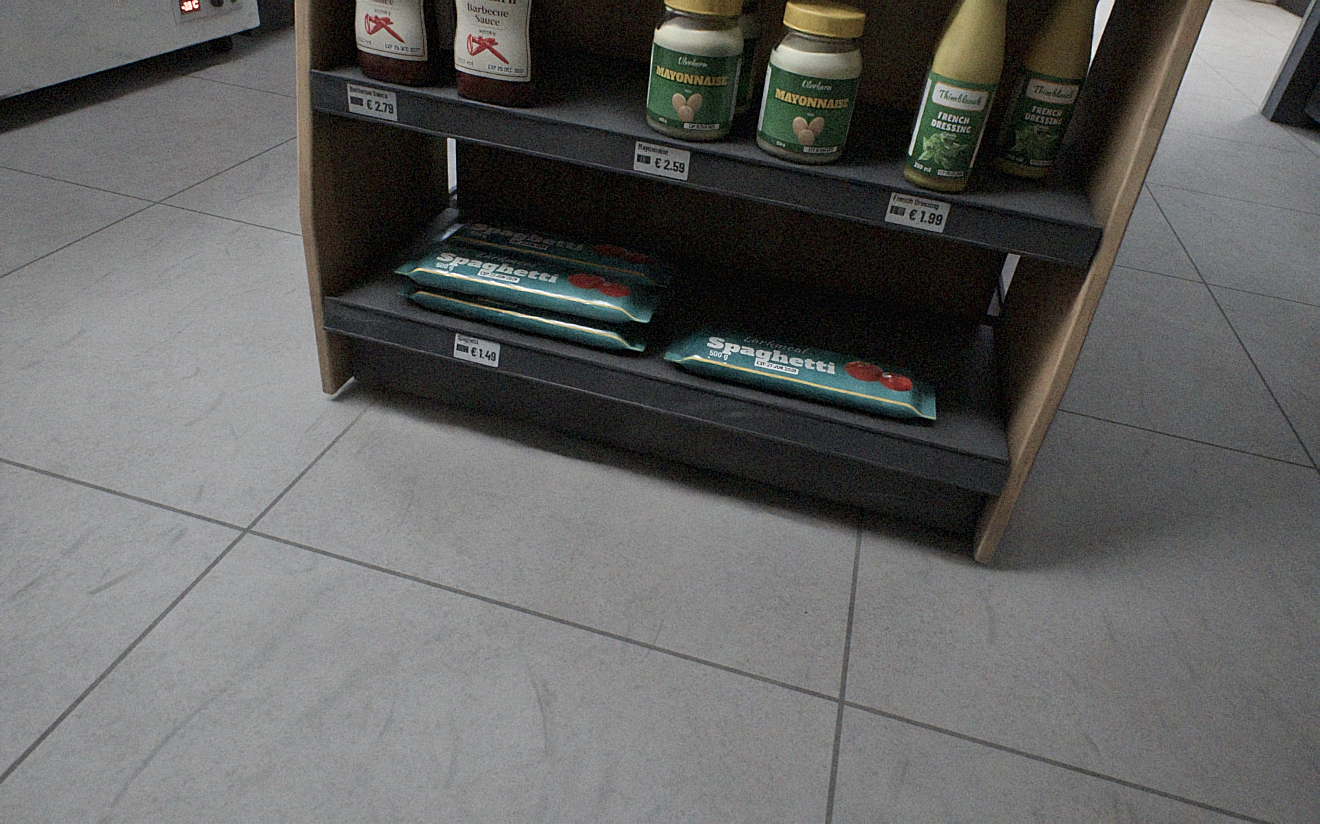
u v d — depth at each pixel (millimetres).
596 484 987
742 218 1122
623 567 886
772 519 972
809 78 761
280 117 1841
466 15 809
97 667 725
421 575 847
